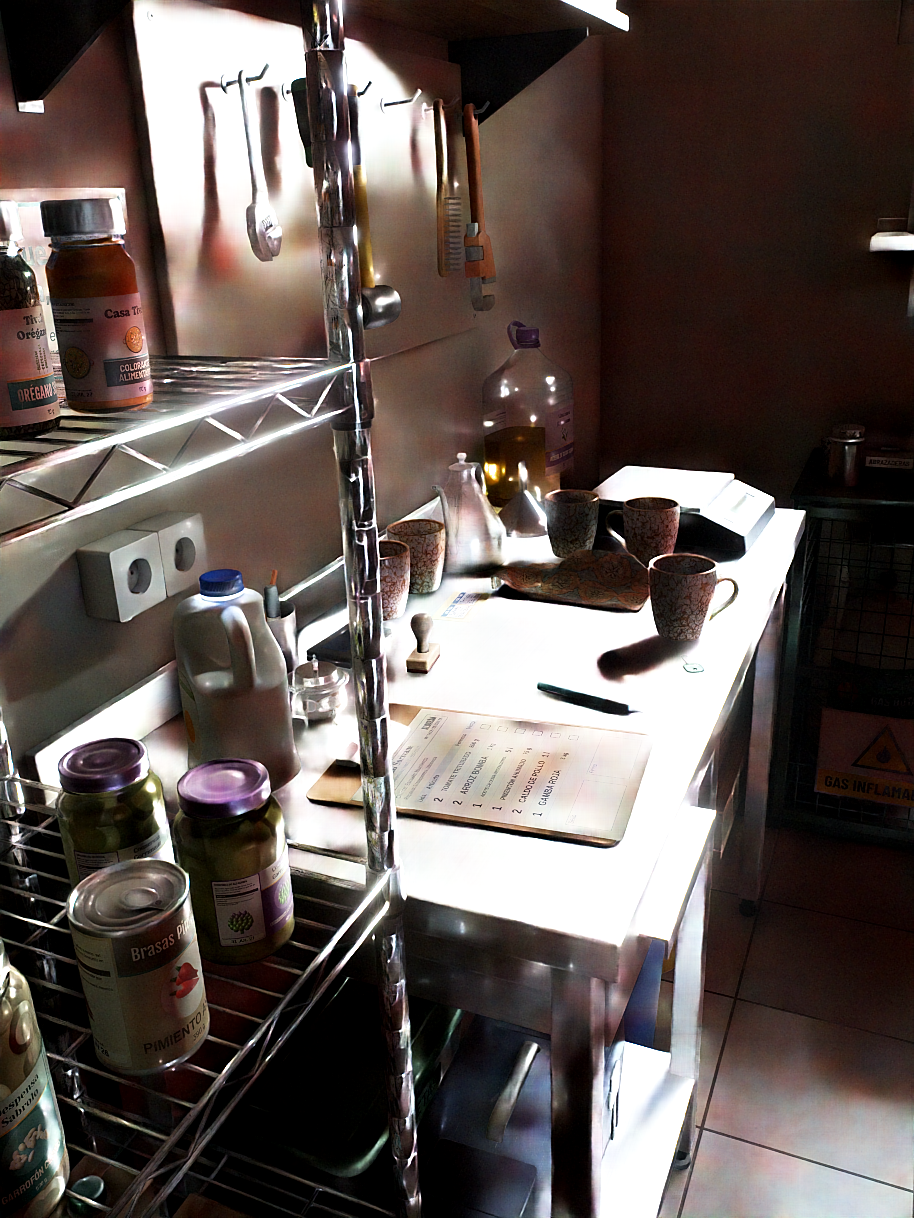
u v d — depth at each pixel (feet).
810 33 7.736
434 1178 4.089
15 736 3.460
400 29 5.275
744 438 8.954
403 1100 3.047
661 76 8.236
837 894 7.622
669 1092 5.181
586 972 2.843
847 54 7.688
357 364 2.275
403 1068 3.005
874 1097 5.913
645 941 3.507
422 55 5.522
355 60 4.806
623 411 9.295
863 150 7.860
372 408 2.341
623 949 2.822
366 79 4.915
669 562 4.735
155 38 3.602
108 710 3.766
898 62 7.580
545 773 3.588
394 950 2.853
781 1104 5.893
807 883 7.756
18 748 3.478
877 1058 6.176
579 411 8.801
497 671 4.408
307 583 4.944
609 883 3.021
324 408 5.021
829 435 8.668
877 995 6.657
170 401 1.889
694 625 4.579
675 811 3.362
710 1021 6.503
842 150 7.915
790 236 8.264
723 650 4.521
